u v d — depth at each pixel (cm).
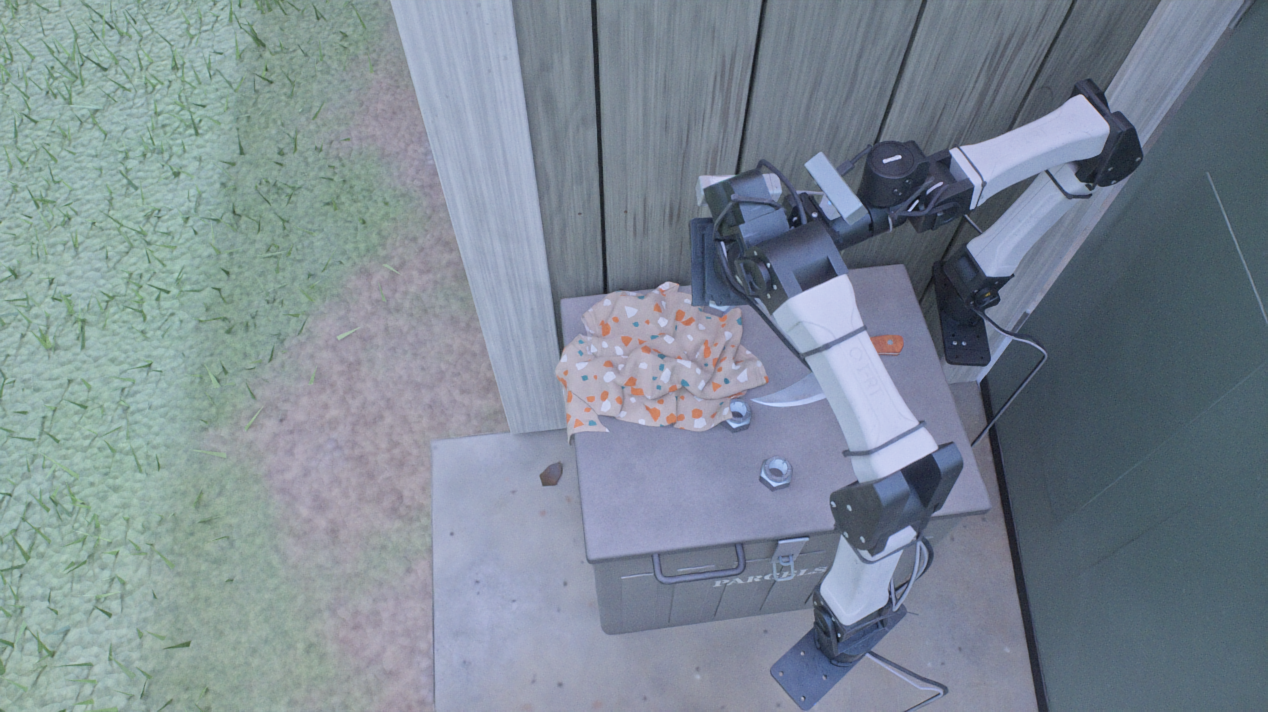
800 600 158.8
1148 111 120.6
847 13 101.9
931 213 100.8
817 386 130.8
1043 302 162.1
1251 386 103.9
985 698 157.7
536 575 169.7
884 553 84.3
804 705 106.6
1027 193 116.0
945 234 144.0
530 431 183.7
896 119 118.6
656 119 112.9
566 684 159.0
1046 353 134.5
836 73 109.9
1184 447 116.9
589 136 114.0
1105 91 118.9
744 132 118.9
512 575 169.7
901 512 76.1
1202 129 115.4
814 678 108.3
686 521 120.2
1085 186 109.7
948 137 123.1
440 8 91.9
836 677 108.3
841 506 81.1
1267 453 100.6
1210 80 113.9
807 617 165.5
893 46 107.2
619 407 127.4
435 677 159.7
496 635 163.7
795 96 112.5
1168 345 121.0
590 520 120.3
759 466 124.6
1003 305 163.2
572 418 128.7
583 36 100.0
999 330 132.3
